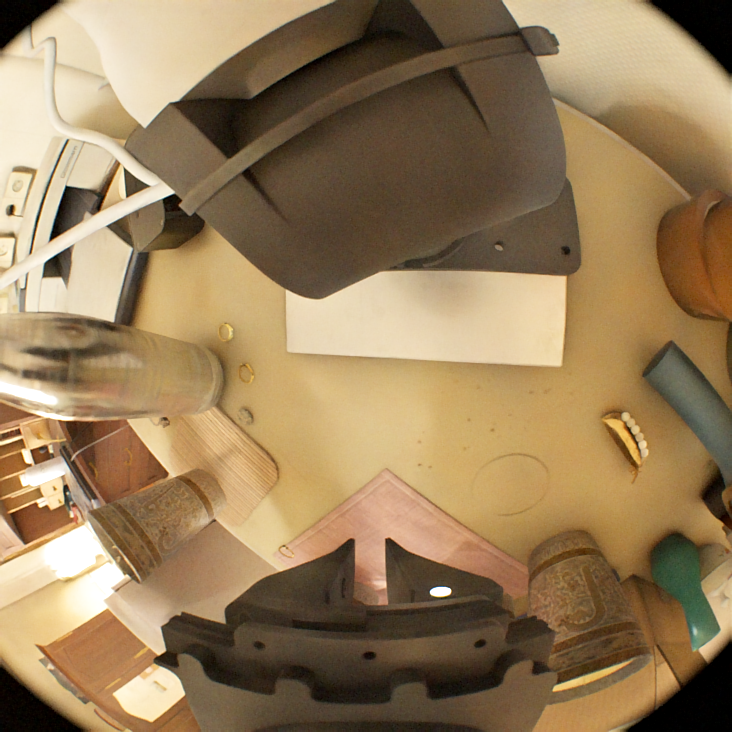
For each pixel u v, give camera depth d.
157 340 0.177
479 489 0.195
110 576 1.599
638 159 0.107
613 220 0.131
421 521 0.215
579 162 0.130
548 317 0.149
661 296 0.126
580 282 0.150
